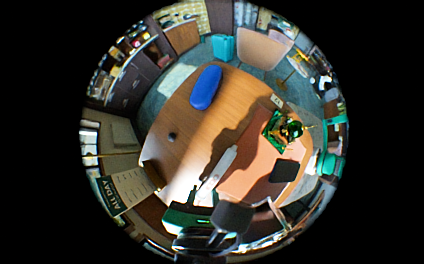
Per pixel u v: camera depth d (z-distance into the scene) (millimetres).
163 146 201
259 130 173
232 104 187
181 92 209
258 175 162
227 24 649
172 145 197
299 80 796
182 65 1134
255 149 170
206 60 1073
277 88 873
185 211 64
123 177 82
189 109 200
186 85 210
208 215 65
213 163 180
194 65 1089
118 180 60
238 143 177
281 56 338
